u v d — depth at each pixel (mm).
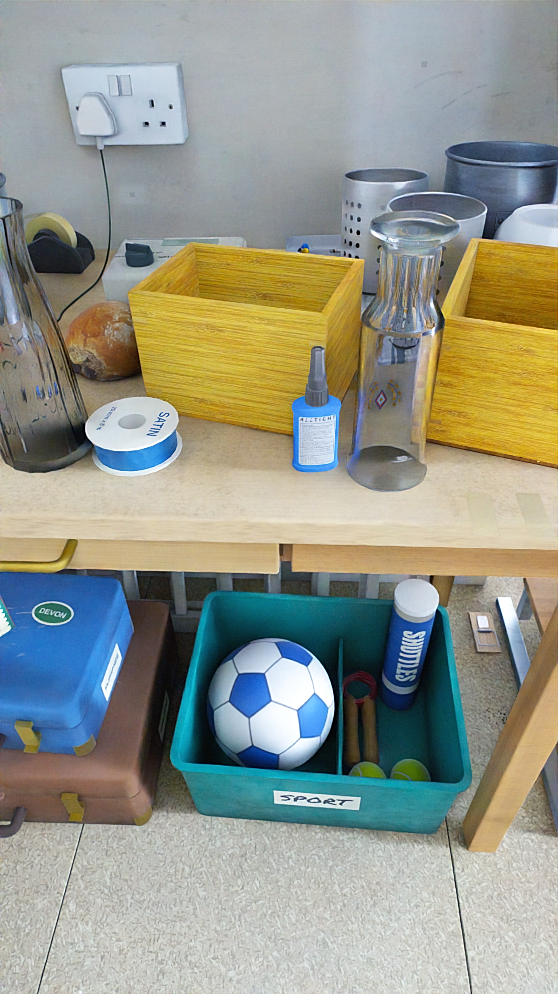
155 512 490
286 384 530
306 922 915
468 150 778
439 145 834
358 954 884
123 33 772
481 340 472
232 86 803
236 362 532
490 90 791
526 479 510
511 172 680
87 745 927
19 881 964
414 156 845
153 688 1035
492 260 593
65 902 941
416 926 908
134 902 939
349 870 966
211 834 1010
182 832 1013
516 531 474
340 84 795
